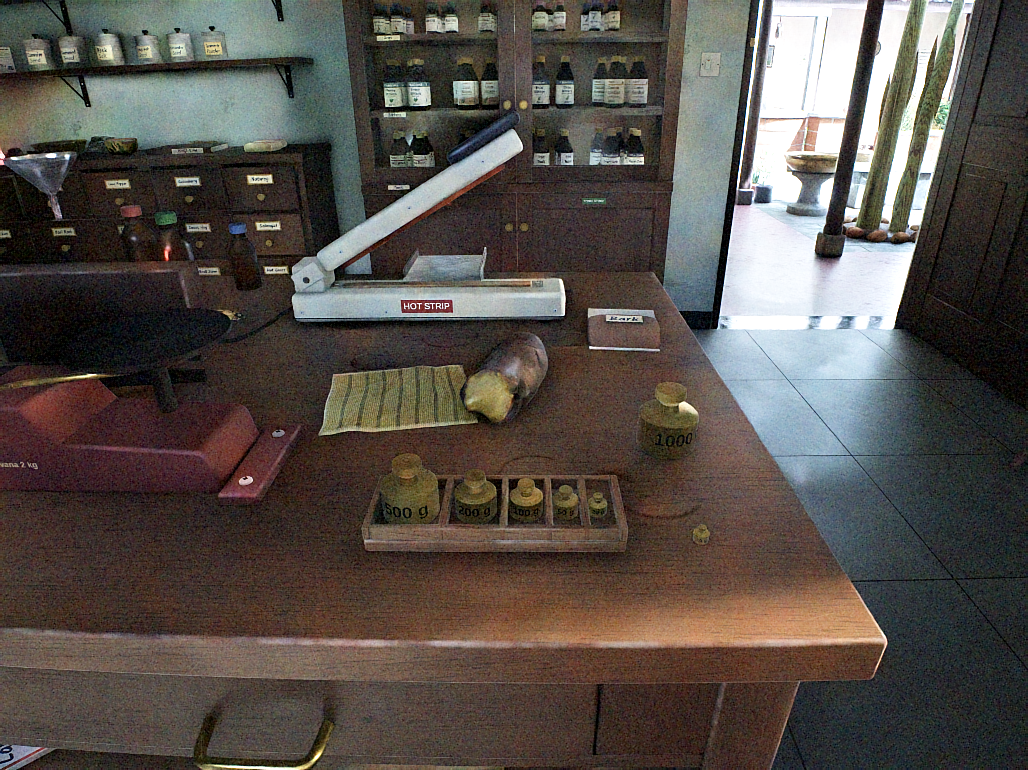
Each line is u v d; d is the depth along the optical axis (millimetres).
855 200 6079
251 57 2646
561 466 567
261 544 475
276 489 540
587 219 2588
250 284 1057
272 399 694
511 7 2239
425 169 2508
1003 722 1201
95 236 2611
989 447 2132
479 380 626
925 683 1294
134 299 753
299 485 545
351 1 2237
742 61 2619
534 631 397
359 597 425
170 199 2537
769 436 2228
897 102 4667
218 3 2551
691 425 563
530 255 2661
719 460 572
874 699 1265
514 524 476
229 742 485
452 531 455
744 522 491
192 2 2549
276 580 440
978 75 2538
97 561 457
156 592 429
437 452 591
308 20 2579
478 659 394
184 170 2483
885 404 2431
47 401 523
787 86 10658
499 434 620
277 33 2602
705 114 2721
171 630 398
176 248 936
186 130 2786
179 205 2547
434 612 413
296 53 2638
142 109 2746
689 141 2774
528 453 587
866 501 1874
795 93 10705
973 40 2594
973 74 2567
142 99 2727
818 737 1195
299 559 460
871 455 2103
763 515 499
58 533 486
